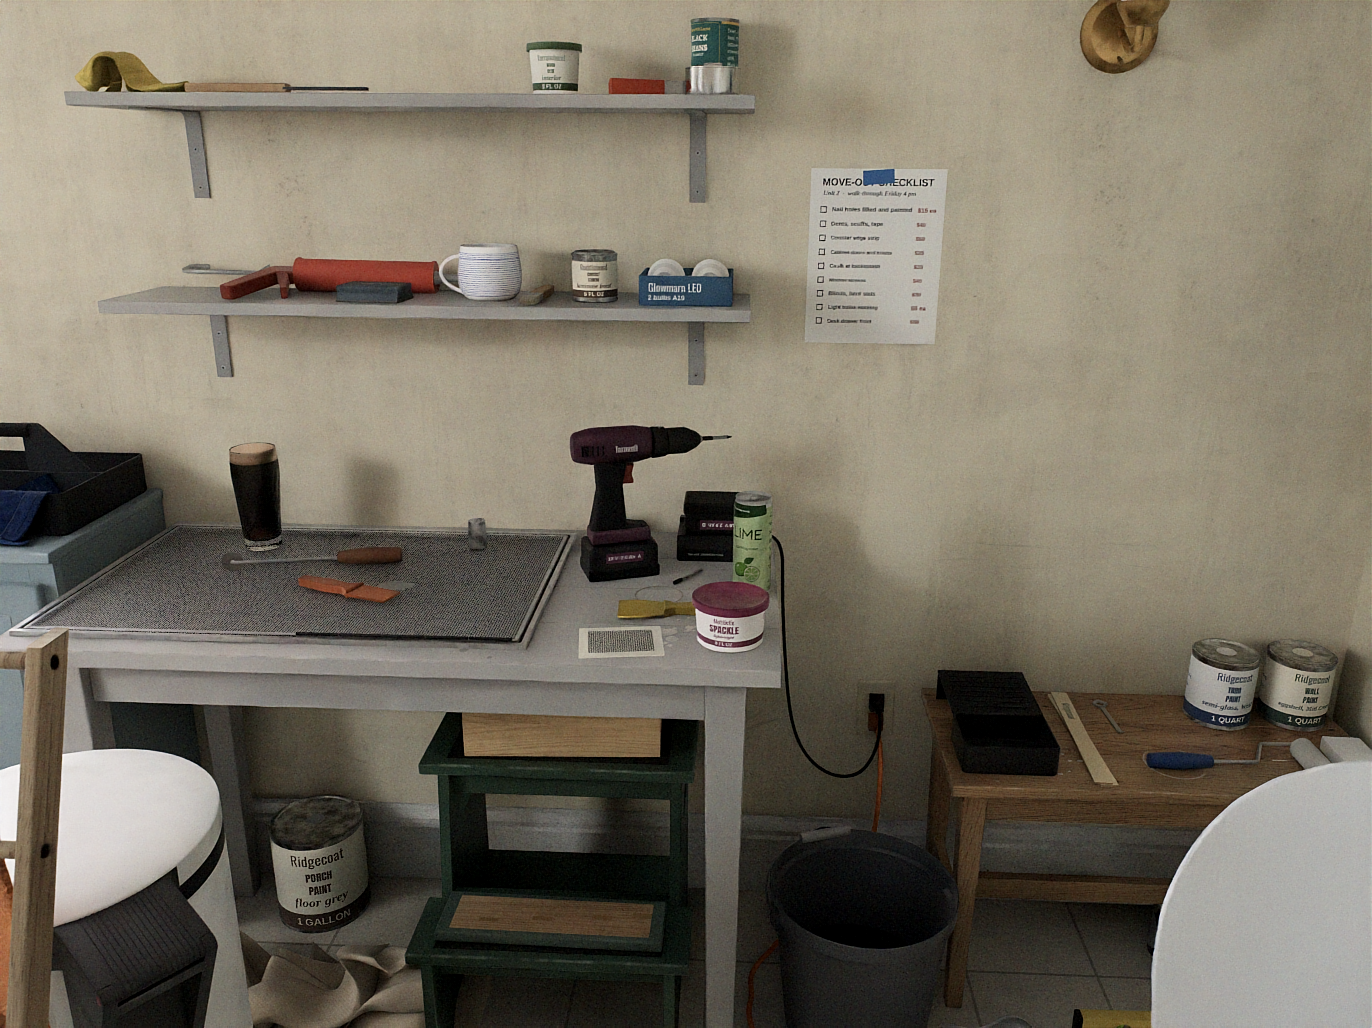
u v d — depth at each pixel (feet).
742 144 5.717
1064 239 5.782
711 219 5.842
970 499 6.247
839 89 5.611
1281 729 6.135
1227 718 6.094
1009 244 5.804
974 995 6.194
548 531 6.370
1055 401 6.050
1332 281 5.780
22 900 2.471
